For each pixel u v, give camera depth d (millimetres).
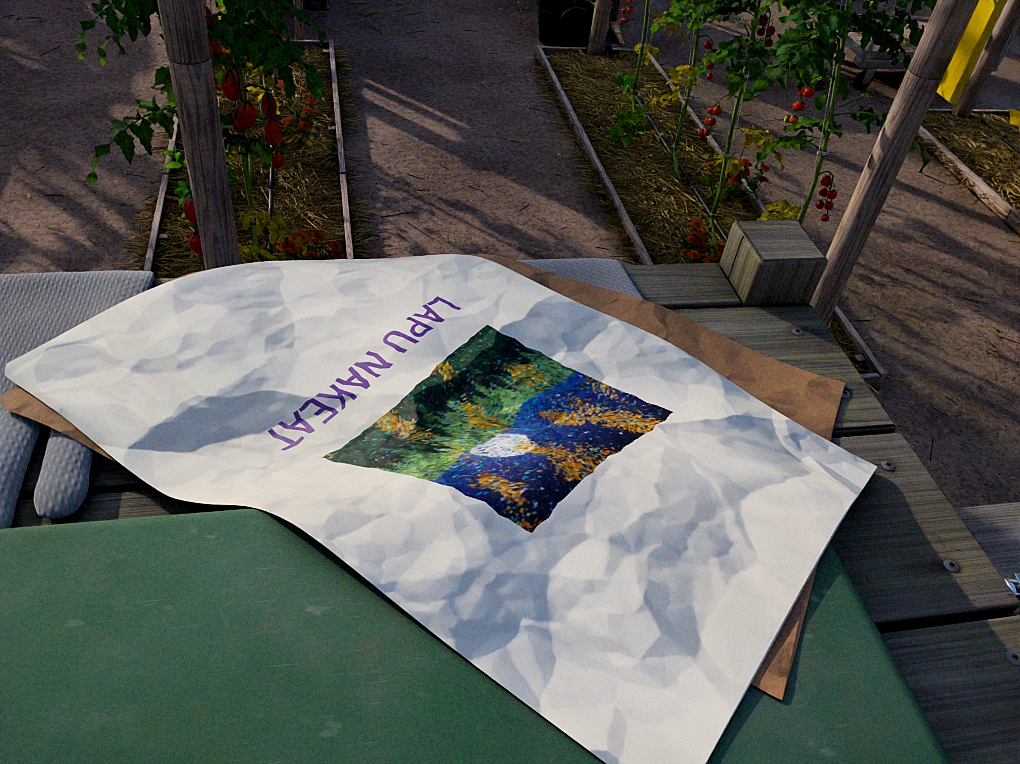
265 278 469
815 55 2137
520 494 325
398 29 4355
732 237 517
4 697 253
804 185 3579
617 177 3344
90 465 360
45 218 2864
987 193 3596
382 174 3296
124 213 2931
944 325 2944
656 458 352
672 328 465
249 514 310
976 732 320
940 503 403
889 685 286
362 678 268
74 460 357
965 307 3039
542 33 4364
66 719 250
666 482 338
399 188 3233
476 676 273
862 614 306
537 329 452
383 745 254
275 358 419
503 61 4196
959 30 1847
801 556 317
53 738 246
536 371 425
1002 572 1062
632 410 403
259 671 267
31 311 431
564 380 422
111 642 269
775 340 482
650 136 3641
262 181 3060
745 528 324
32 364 395
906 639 347
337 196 3055
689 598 299
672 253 2991
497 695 269
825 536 325
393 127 3580
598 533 315
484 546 305
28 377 388
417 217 3100
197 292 449
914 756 268
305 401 403
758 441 392
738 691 276
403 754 252
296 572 294
